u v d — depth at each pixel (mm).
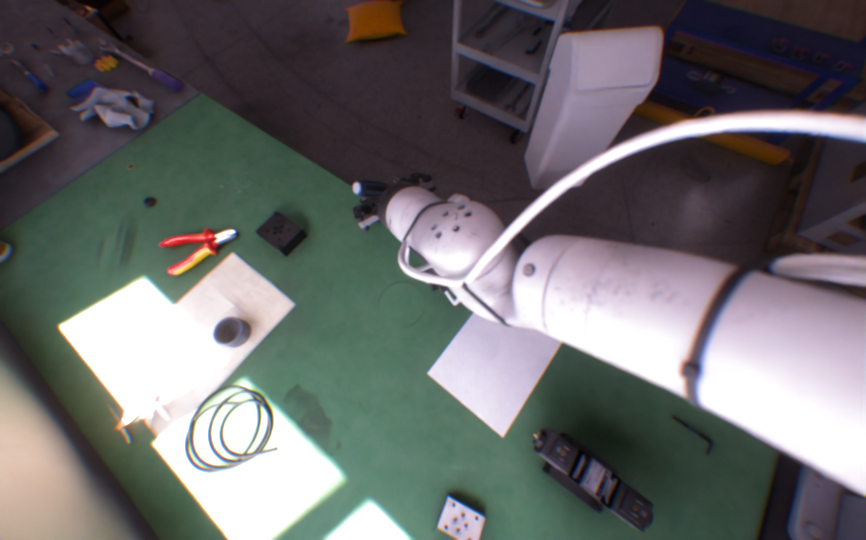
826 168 1587
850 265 122
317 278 701
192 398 604
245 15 2725
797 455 109
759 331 110
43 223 798
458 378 600
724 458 529
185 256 740
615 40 1176
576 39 1179
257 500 531
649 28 1187
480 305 266
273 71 2379
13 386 592
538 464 536
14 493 447
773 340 107
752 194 1741
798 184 1673
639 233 1667
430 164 1928
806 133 1879
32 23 1208
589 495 489
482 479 531
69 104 994
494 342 626
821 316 101
